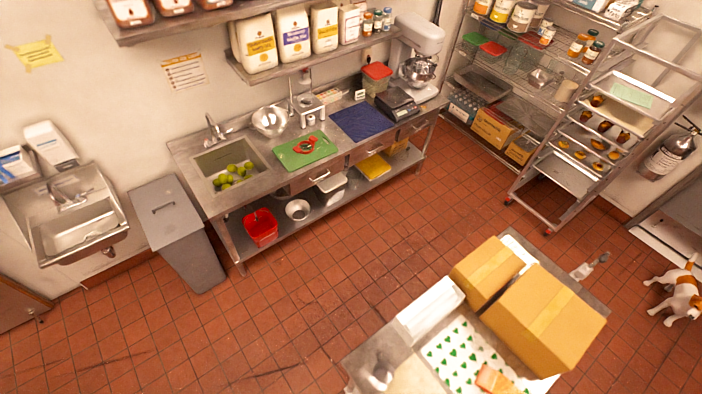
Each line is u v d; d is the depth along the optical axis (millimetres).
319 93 2553
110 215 2025
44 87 1522
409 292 2590
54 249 1843
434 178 3350
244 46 1716
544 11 2667
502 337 1508
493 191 3283
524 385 1418
